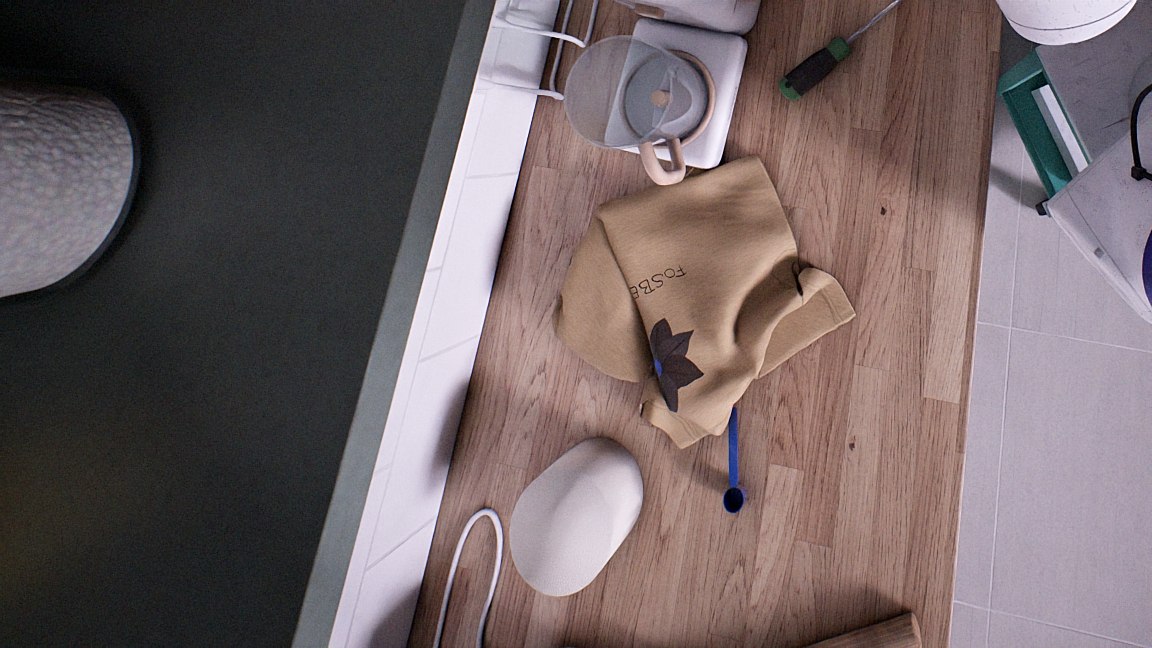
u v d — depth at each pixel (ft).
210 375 0.809
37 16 0.966
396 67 0.877
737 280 2.381
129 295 0.847
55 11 0.964
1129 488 4.704
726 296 2.366
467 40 0.896
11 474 0.810
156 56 0.926
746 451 2.366
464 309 2.456
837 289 2.441
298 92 0.886
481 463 2.464
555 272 2.597
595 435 2.439
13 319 0.858
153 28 0.937
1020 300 5.074
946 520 2.243
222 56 0.913
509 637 2.318
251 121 0.884
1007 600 4.634
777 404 2.390
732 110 2.601
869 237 2.488
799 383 2.398
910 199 2.502
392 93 0.869
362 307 0.807
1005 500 4.777
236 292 0.830
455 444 2.491
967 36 2.622
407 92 0.867
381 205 0.834
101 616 0.758
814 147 2.591
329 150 0.861
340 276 0.819
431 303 2.282
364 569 2.115
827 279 2.423
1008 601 4.632
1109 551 4.630
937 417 2.319
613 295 2.397
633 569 2.321
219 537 0.763
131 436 0.803
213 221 0.857
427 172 0.849
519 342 2.551
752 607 2.251
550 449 2.447
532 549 2.145
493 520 2.395
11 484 0.807
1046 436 4.840
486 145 2.481
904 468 2.294
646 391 2.353
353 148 0.857
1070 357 4.942
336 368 0.793
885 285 2.441
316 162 0.859
